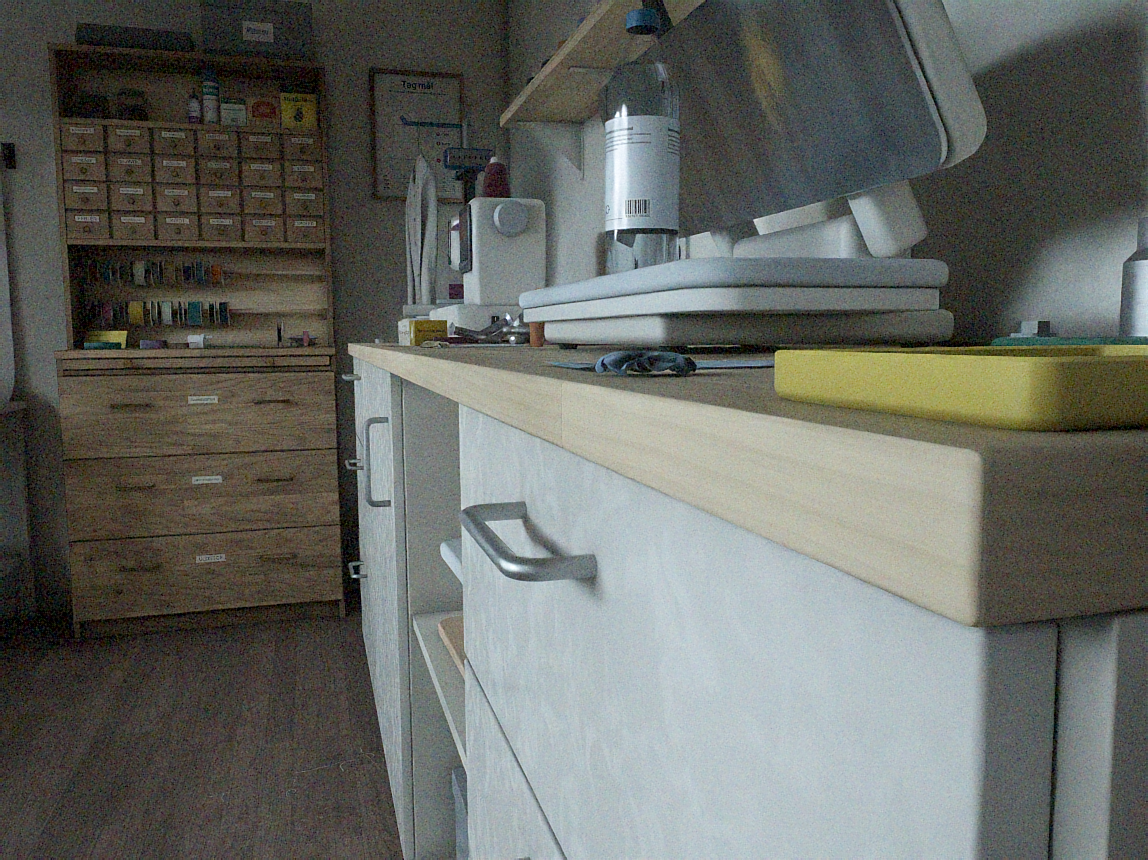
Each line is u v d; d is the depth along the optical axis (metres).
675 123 0.918
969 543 0.146
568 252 2.613
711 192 1.075
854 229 0.888
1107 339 0.339
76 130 2.744
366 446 1.382
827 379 0.229
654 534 0.314
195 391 2.759
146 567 2.735
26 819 1.738
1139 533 0.154
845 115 0.786
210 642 2.737
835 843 0.209
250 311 3.026
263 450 2.830
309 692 2.345
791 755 0.228
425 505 1.361
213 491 2.800
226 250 3.011
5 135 2.866
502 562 0.382
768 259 0.669
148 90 2.949
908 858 0.183
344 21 3.111
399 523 1.363
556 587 0.446
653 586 0.317
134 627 2.819
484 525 0.444
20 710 2.249
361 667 2.518
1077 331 0.894
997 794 0.165
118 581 2.749
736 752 0.258
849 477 0.177
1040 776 0.167
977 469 0.145
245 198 2.894
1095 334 0.873
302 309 3.074
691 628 0.286
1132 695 0.157
